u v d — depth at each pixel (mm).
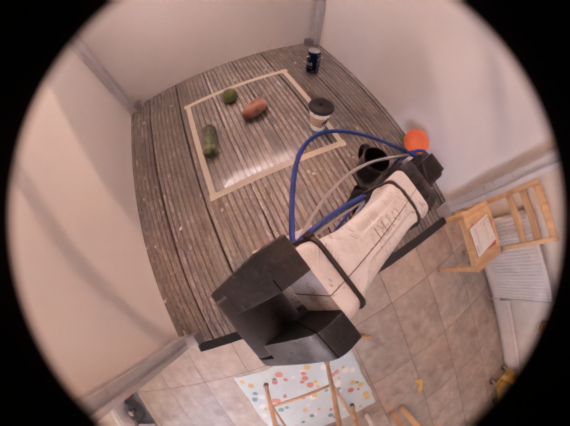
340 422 619
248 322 152
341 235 145
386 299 1275
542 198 560
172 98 716
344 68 757
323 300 131
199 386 1101
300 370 1156
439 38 304
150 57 535
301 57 773
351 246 140
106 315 282
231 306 157
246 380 1130
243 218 588
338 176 619
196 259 559
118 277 377
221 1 452
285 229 581
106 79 470
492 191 363
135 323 358
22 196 160
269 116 674
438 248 1355
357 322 1241
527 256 767
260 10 552
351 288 125
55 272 199
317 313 142
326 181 615
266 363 150
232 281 139
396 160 277
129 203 551
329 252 130
